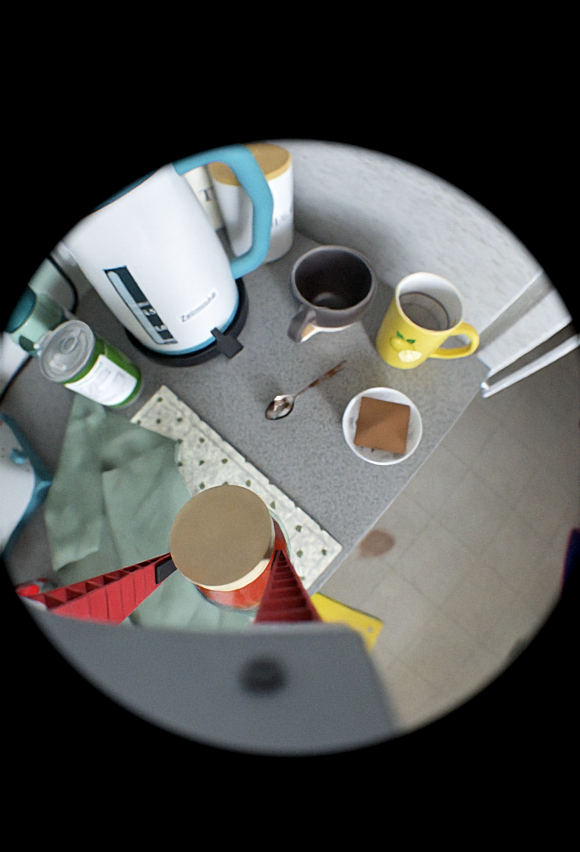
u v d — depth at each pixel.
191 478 0.348
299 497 0.343
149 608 0.308
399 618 1.138
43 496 0.340
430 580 1.159
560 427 1.245
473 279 0.296
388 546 1.190
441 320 0.321
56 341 0.274
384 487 0.342
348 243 0.388
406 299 0.325
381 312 0.380
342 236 0.384
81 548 0.319
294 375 0.369
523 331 0.298
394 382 0.363
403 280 0.282
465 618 1.124
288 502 0.339
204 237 0.250
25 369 0.390
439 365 0.365
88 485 0.347
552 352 0.321
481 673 1.070
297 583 0.105
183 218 0.217
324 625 0.062
